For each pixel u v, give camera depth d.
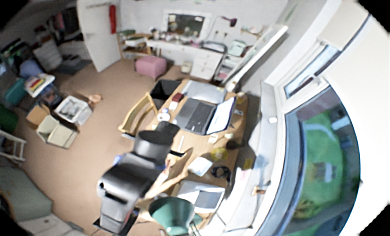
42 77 0.820
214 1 0.855
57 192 0.672
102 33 1.289
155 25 1.472
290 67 0.702
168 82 1.370
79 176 0.941
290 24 0.548
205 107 0.873
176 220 0.159
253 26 1.128
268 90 0.877
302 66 0.580
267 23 0.988
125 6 1.000
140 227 0.726
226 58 1.694
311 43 0.427
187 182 0.497
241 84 1.734
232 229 0.302
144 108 1.637
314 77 0.434
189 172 0.620
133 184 0.128
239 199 0.459
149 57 1.663
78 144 1.167
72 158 1.041
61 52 1.952
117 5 0.916
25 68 0.654
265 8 0.742
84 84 1.718
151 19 1.340
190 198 0.434
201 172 0.554
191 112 0.828
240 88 1.692
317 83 0.418
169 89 1.493
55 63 1.846
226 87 1.087
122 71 2.025
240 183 0.559
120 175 0.134
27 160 0.699
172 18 1.265
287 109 0.654
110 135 1.338
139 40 1.718
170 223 0.148
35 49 0.866
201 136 0.758
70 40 1.584
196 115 0.820
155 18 1.315
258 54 0.665
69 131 1.072
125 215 0.118
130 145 1.322
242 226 0.313
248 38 1.368
